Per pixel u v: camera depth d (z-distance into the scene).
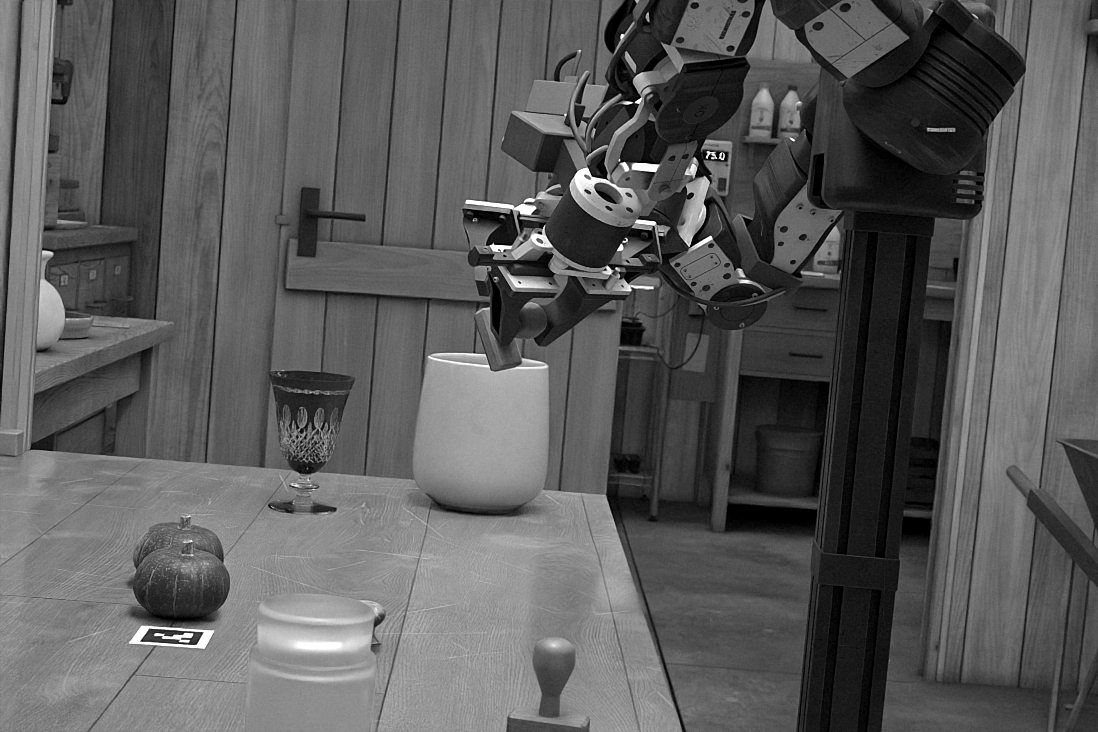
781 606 5.117
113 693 1.208
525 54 4.176
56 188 3.724
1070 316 4.337
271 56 4.262
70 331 2.955
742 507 6.777
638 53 1.265
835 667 1.475
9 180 2.126
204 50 4.259
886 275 1.445
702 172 1.665
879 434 1.456
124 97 4.266
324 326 4.136
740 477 6.694
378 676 1.303
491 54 4.156
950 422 4.383
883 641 1.470
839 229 6.693
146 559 1.420
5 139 2.110
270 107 4.272
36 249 2.123
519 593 1.612
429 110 4.134
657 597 5.100
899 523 1.461
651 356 6.268
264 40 4.258
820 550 1.475
